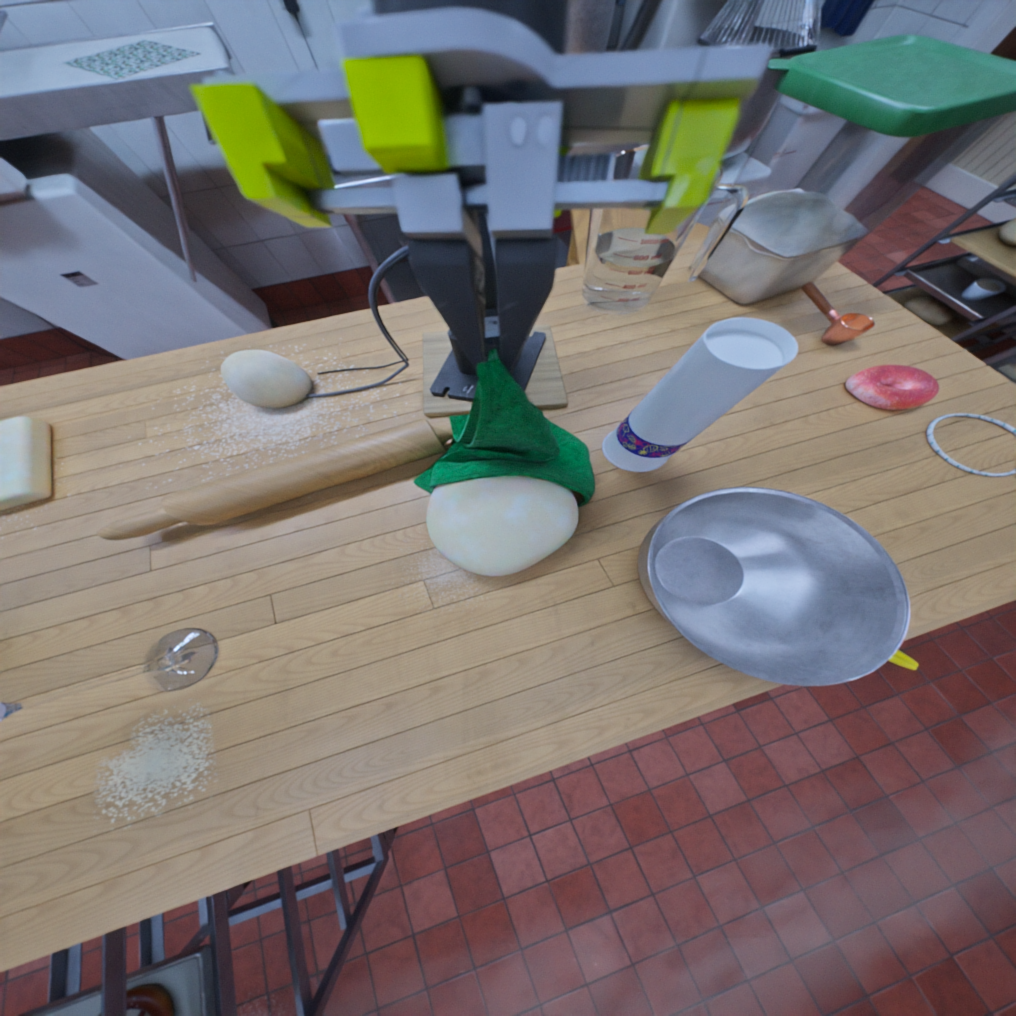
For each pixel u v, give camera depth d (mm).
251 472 266
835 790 890
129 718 244
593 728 236
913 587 270
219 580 285
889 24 1255
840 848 842
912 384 328
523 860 845
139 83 671
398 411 354
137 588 283
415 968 774
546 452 260
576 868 838
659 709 240
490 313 253
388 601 274
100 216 811
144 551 296
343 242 1467
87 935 199
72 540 302
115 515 311
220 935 452
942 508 297
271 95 74
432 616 269
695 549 286
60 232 816
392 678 251
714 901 808
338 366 382
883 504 300
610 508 304
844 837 850
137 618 273
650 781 904
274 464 270
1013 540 284
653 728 235
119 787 227
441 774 227
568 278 436
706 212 1205
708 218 1234
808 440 329
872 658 180
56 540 302
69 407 365
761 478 313
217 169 1128
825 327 391
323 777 228
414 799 222
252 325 1317
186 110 722
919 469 313
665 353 379
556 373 357
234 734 239
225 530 303
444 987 761
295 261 1486
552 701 243
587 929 793
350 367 381
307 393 357
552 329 399
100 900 205
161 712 245
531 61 64
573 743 233
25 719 245
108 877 209
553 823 874
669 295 419
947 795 879
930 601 266
